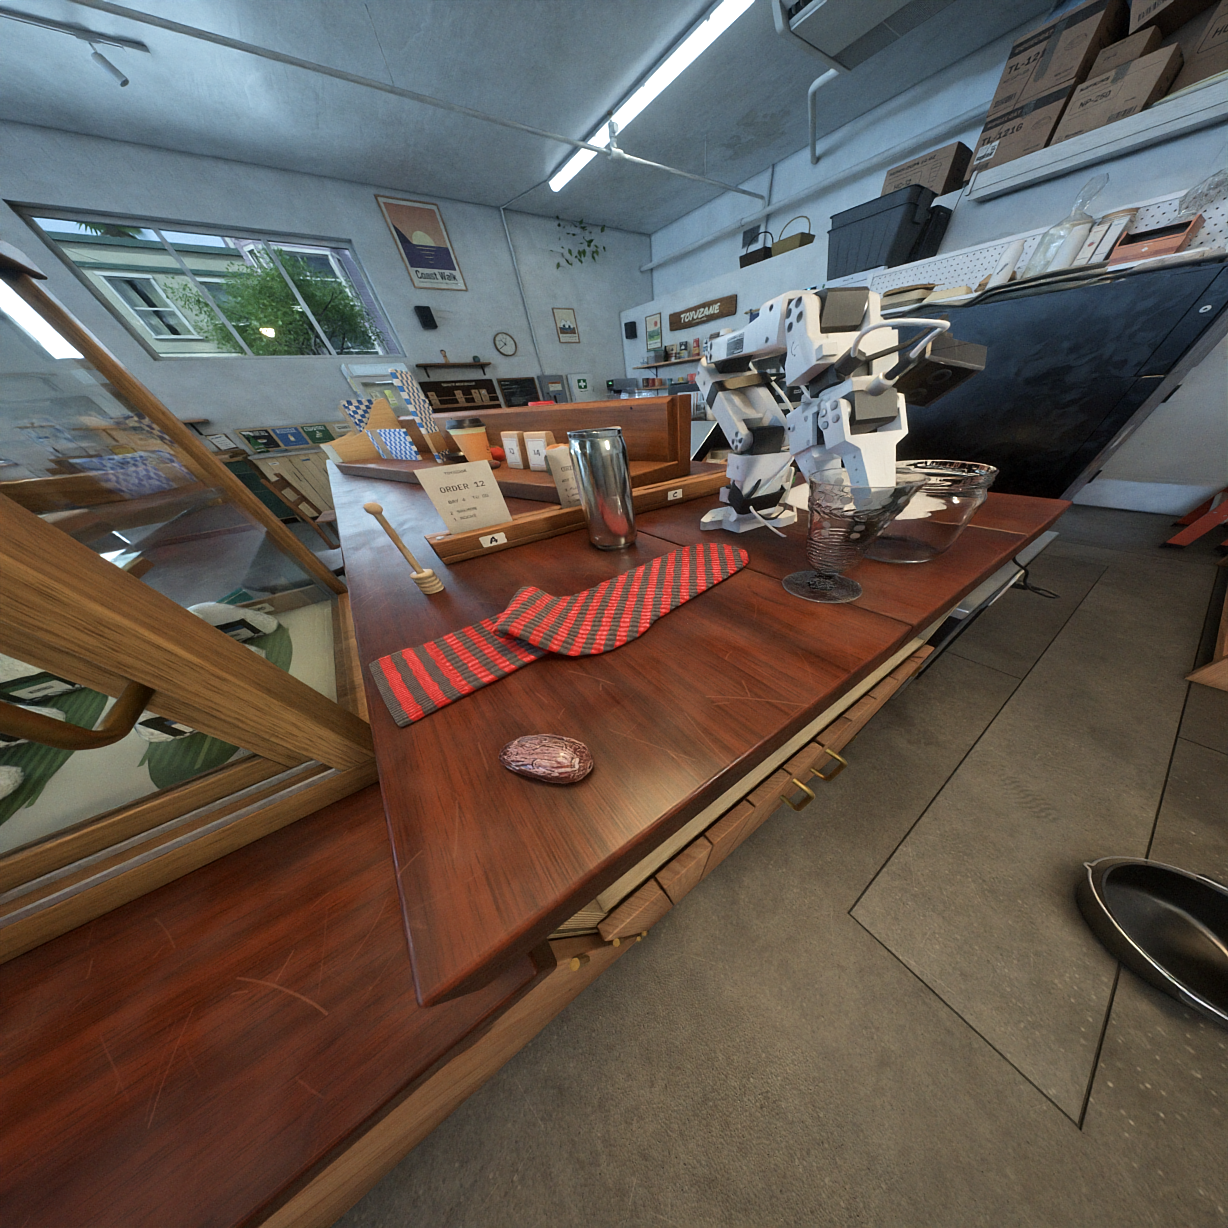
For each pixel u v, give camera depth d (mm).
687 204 4100
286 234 3254
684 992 684
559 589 315
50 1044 175
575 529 452
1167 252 1138
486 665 223
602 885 142
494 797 151
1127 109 1829
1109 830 870
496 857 131
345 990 185
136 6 1791
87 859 213
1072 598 1732
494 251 4040
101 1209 137
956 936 725
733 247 4145
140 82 2178
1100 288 452
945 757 1063
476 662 226
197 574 2864
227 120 2496
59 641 142
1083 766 1011
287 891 226
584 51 2206
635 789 150
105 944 208
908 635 246
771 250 3407
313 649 404
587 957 282
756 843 898
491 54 2178
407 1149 439
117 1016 182
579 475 325
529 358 4840
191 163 2789
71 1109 158
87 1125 154
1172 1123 533
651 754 164
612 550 387
